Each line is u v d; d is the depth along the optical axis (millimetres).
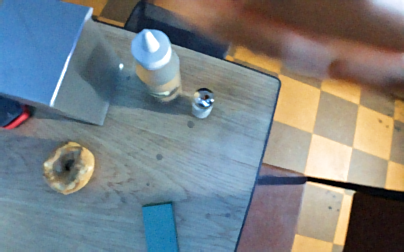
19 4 218
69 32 218
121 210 348
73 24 220
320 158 1180
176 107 388
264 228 636
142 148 370
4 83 202
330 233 1111
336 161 1186
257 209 645
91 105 311
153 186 360
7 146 346
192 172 371
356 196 488
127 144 368
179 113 386
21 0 219
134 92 385
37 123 358
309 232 1101
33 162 346
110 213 345
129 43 401
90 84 292
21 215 329
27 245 322
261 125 397
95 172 354
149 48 213
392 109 1288
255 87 409
